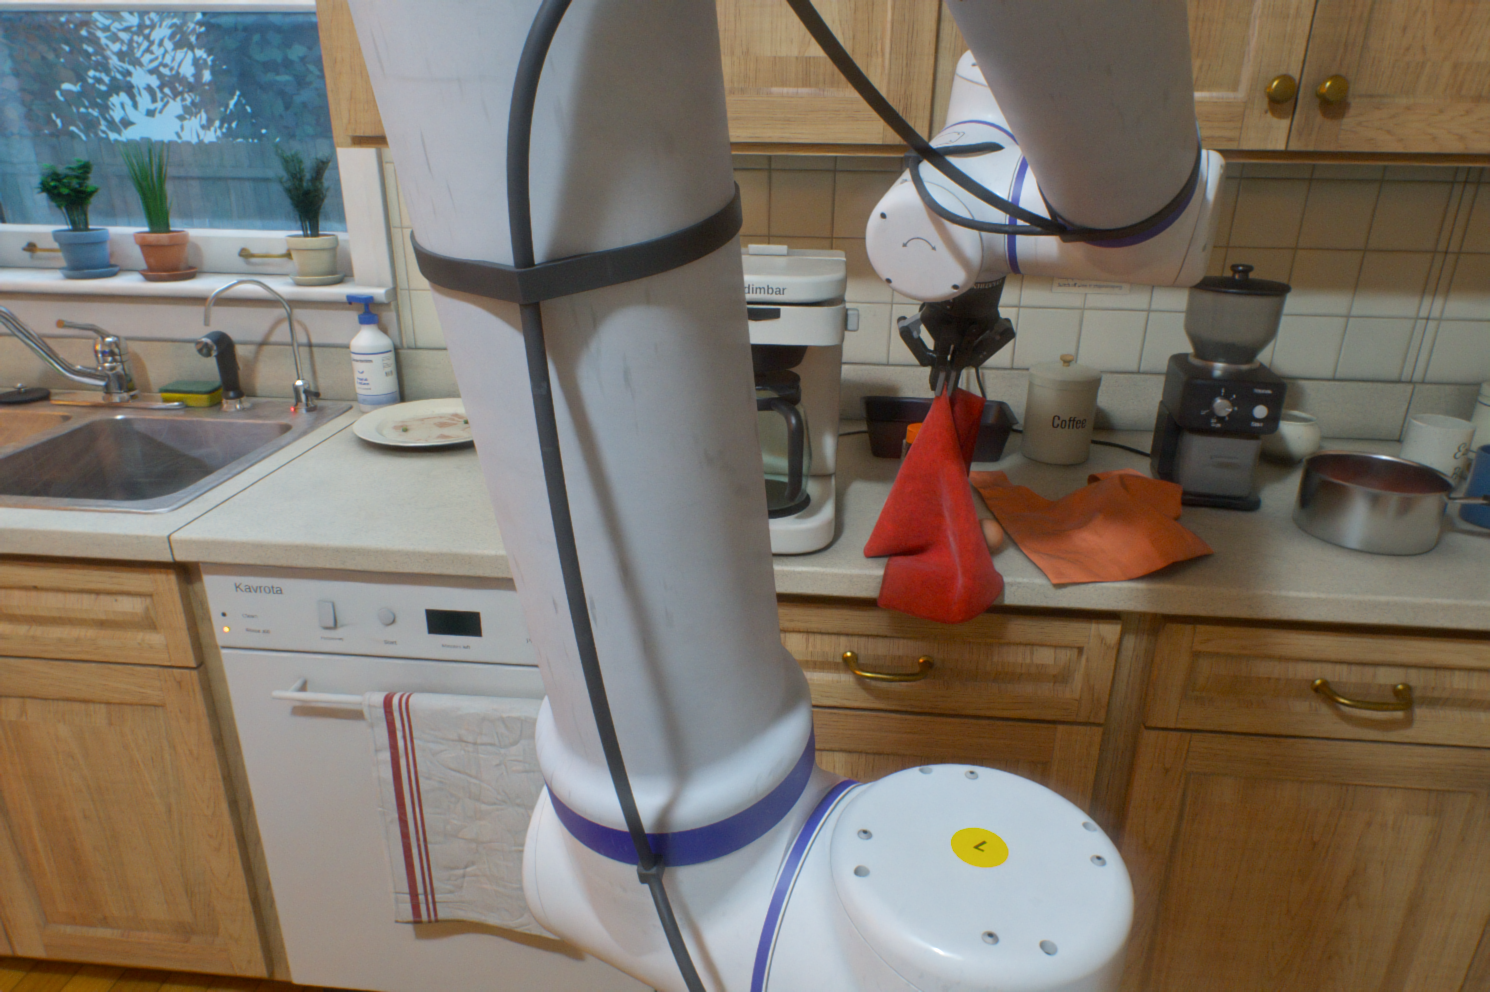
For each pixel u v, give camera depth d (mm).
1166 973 1346
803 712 518
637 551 400
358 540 1185
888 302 1632
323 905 1443
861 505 1317
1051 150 508
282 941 1502
